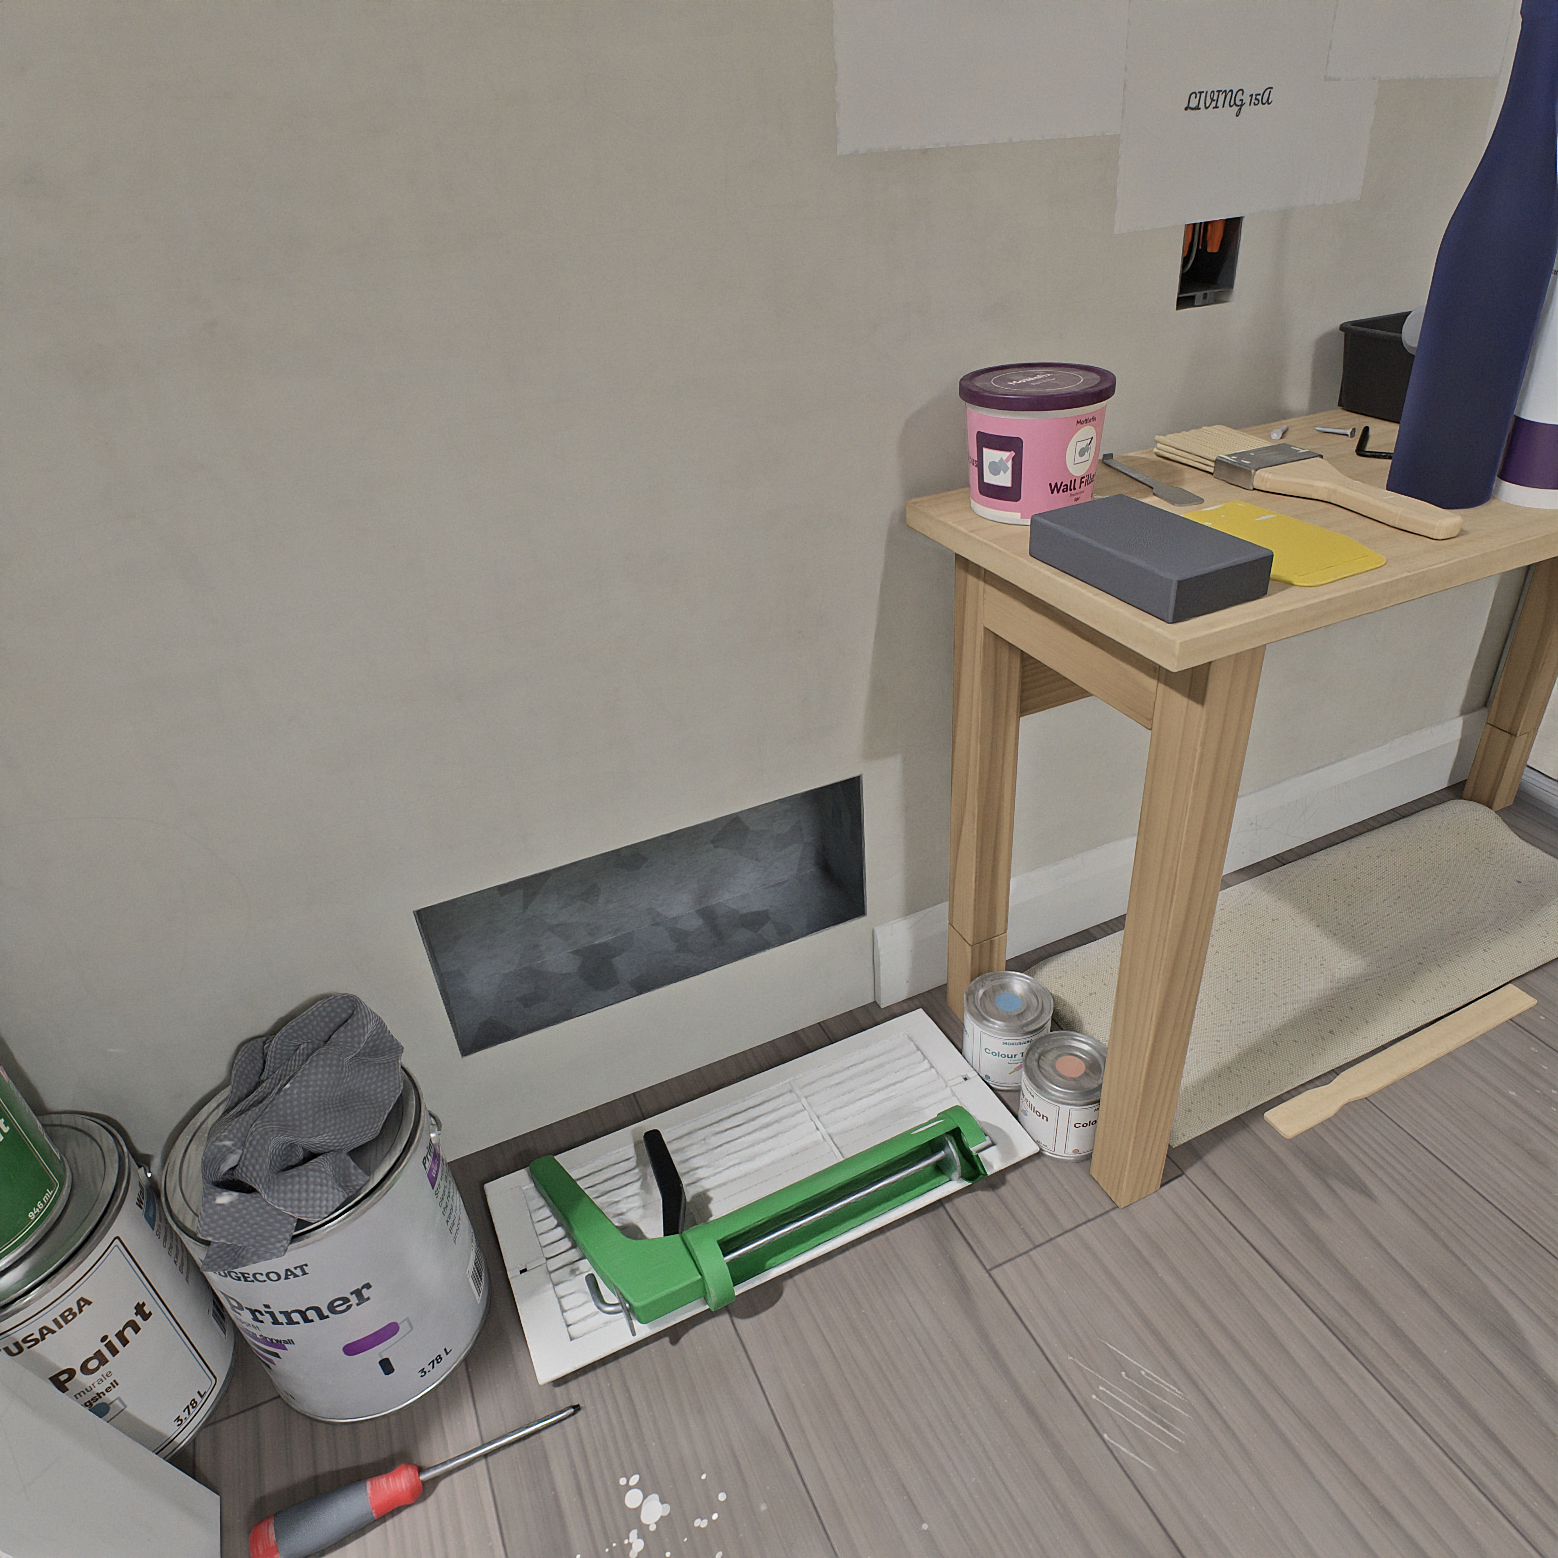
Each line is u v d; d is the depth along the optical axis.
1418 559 0.585
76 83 0.471
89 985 0.677
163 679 0.609
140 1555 0.564
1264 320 0.811
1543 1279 0.719
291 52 0.498
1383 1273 0.733
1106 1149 0.787
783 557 0.738
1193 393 0.816
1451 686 1.150
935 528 0.705
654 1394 0.702
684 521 0.695
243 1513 0.653
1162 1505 0.623
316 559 0.613
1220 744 0.580
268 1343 0.651
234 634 0.613
